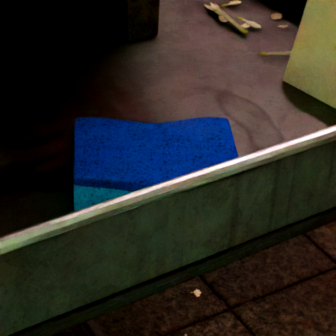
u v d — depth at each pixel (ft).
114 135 1.693
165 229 1.445
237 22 2.375
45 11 2.376
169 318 5.471
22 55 2.155
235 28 2.342
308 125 1.942
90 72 2.100
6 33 2.253
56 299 1.381
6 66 2.104
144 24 2.234
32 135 1.855
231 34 2.310
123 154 1.639
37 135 1.856
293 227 1.651
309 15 2.037
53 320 1.412
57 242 1.325
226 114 1.966
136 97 2.010
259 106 2.003
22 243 1.261
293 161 1.547
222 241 1.542
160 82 2.075
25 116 1.917
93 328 4.252
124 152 1.645
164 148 1.663
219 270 5.911
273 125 1.935
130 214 1.384
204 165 1.621
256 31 2.333
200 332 5.389
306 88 2.059
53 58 2.150
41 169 1.752
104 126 1.719
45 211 1.638
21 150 1.806
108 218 1.361
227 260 1.680
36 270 1.328
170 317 5.480
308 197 1.621
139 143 1.673
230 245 1.559
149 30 2.252
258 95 2.046
